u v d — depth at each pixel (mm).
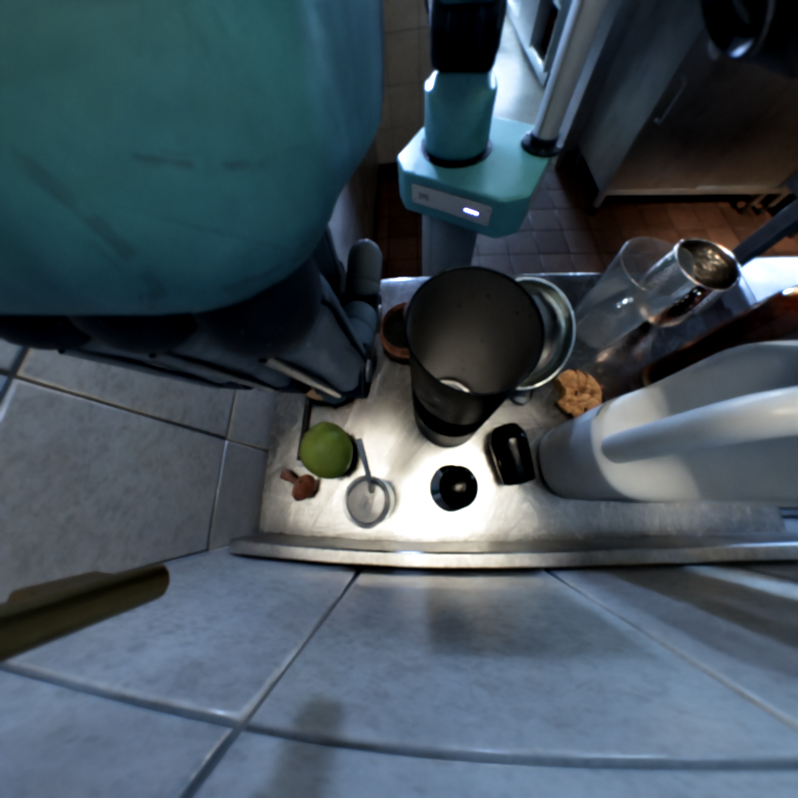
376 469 344
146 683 87
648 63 1031
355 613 158
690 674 93
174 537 244
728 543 229
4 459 132
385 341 366
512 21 2618
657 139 1137
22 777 53
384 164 1767
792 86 930
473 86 381
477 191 443
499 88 2158
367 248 82
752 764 60
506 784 59
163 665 97
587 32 320
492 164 464
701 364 161
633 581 196
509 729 76
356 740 73
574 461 242
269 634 128
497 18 303
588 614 148
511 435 291
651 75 1023
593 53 1244
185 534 258
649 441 159
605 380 348
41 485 148
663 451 153
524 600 174
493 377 278
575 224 1546
